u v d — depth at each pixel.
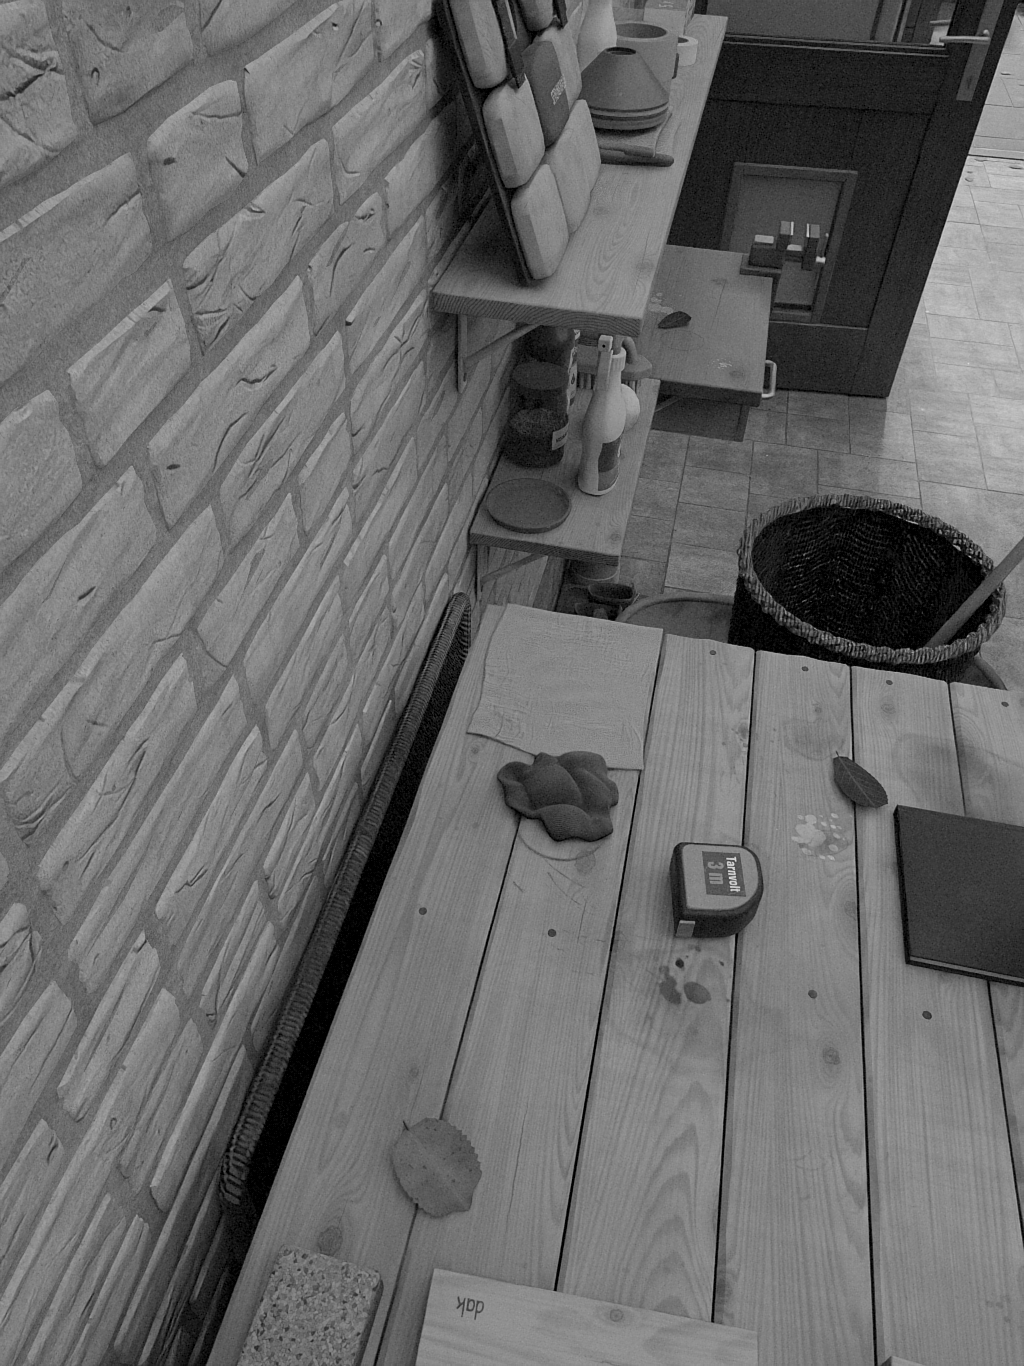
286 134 0.598
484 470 1.365
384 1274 0.623
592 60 1.284
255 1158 0.838
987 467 3.182
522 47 0.996
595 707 0.967
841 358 3.378
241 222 0.561
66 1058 0.538
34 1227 0.537
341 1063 0.715
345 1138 0.679
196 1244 0.779
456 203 0.991
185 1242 0.763
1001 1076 0.731
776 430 3.300
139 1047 0.614
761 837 0.868
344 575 0.854
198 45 0.495
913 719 0.974
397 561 1.011
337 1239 0.636
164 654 0.561
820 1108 0.705
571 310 0.933
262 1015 0.843
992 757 0.943
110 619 0.503
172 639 0.565
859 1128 0.697
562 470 1.429
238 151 0.547
